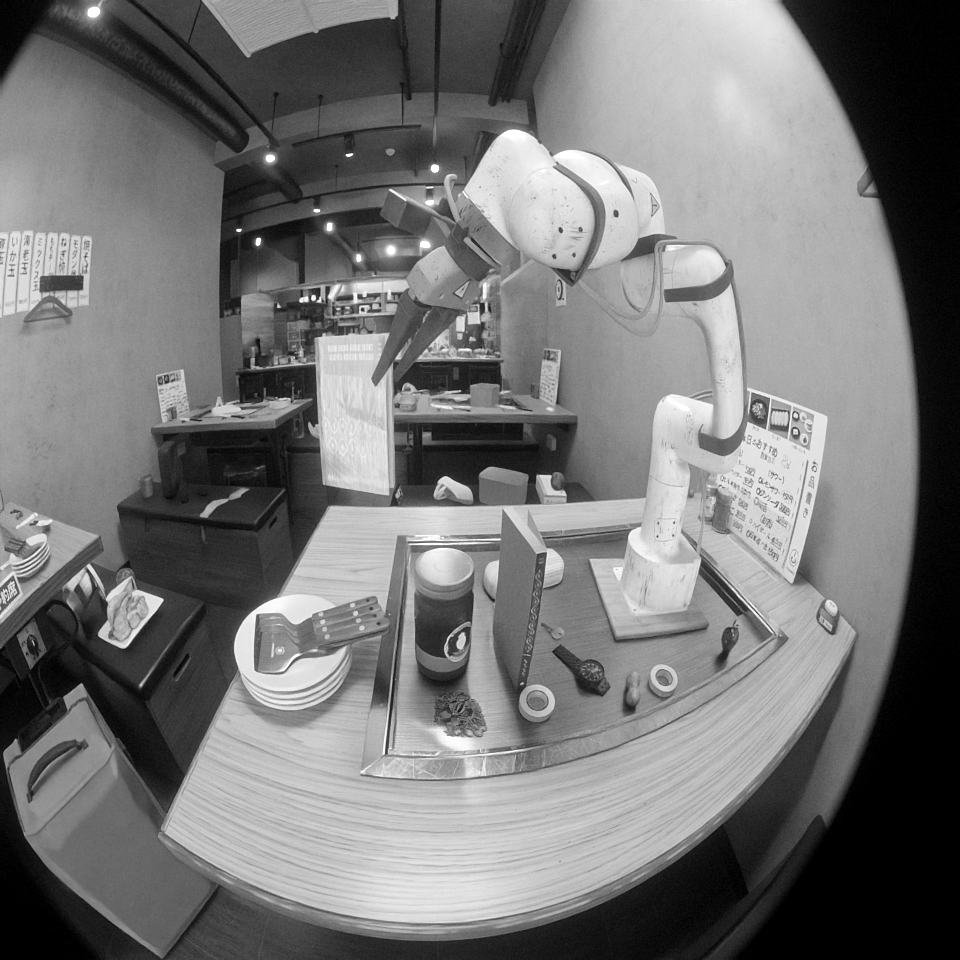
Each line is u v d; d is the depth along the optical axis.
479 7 1.238
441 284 0.318
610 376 1.483
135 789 0.317
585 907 0.136
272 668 0.346
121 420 1.657
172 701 0.686
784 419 0.405
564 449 2.147
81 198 0.957
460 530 0.747
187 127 1.819
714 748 0.199
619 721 0.291
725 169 0.494
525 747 0.295
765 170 0.331
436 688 0.399
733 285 0.254
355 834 0.219
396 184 3.472
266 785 0.248
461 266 0.320
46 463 0.974
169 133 1.622
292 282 4.049
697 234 0.715
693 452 0.376
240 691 0.351
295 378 3.923
